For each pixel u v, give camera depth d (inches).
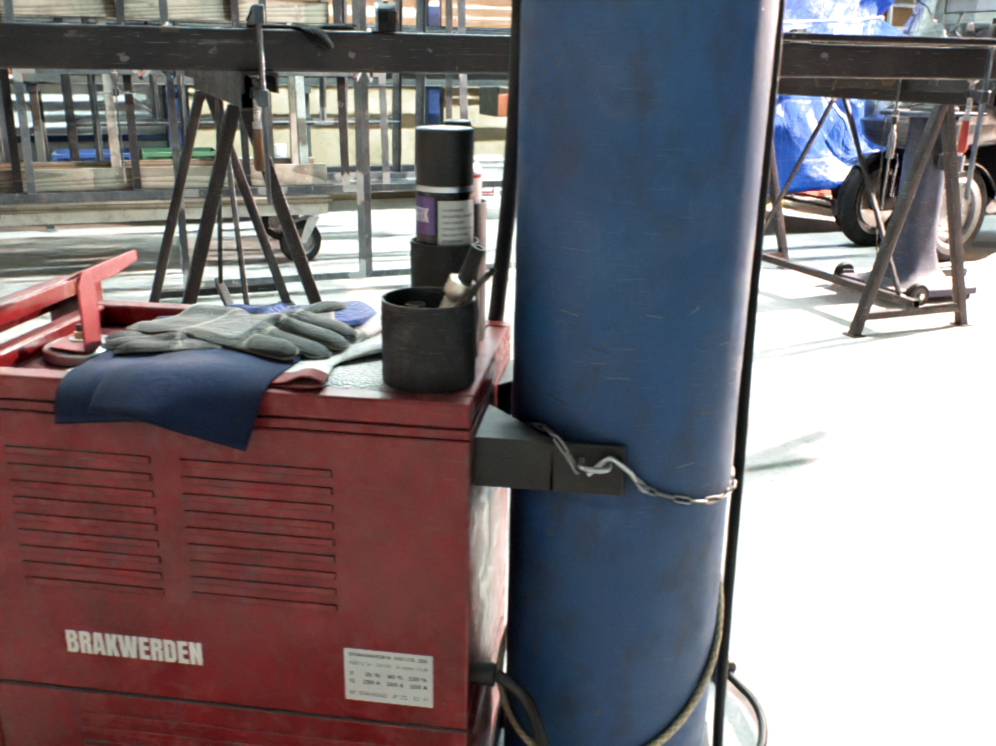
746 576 70.95
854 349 128.30
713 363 34.44
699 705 40.20
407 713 37.94
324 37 83.73
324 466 35.06
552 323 34.44
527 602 38.84
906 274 155.15
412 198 260.20
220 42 81.54
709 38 30.37
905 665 60.71
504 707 41.59
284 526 36.09
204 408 33.99
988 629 64.76
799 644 62.73
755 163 33.34
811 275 156.12
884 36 96.98
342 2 181.87
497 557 44.43
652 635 37.16
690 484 35.58
